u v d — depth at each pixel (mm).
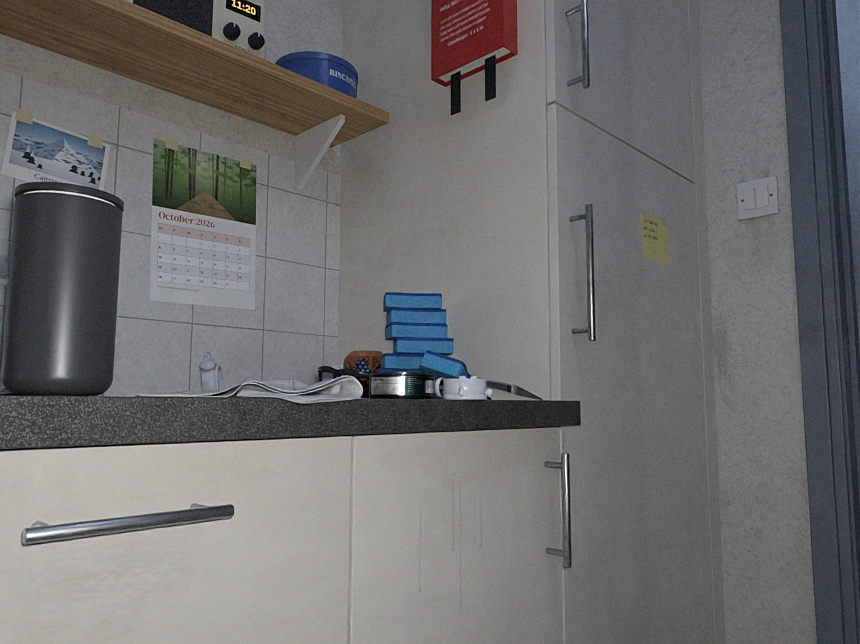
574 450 1066
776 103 1464
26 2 948
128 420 530
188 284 1217
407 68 1371
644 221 1309
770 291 1440
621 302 1217
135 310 1145
